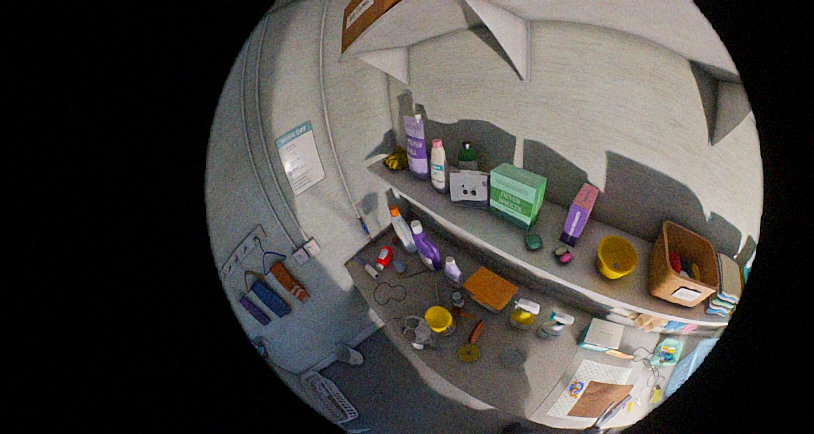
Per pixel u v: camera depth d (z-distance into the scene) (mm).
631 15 130
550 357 526
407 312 722
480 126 620
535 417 256
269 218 433
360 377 701
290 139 483
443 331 603
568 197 542
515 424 446
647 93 271
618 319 575
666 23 79
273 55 196
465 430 420
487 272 828
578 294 692
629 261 338
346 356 808
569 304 735
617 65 287
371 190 985
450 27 424
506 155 613
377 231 1094
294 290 515
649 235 400
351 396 433
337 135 708
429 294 822
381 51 546
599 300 628
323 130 631
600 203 481
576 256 409
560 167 517
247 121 213
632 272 336
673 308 199
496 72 489
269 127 354
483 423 506
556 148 498
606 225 486
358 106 748
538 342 601
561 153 496
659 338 378
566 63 365
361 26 319
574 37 312
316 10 247
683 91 191
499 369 504
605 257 388
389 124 947
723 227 167
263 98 262
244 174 261
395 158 754
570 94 402
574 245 428
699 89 147
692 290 157
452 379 456
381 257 931
